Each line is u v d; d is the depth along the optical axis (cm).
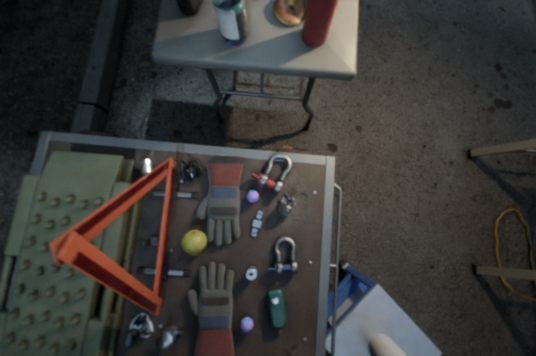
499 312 130.1
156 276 67.6
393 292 131.2
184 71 151.2
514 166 143.5
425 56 154.8
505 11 160.8
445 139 145.8
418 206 139.0
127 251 70.7
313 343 70.2
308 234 75.3
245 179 77.9
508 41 157.2
